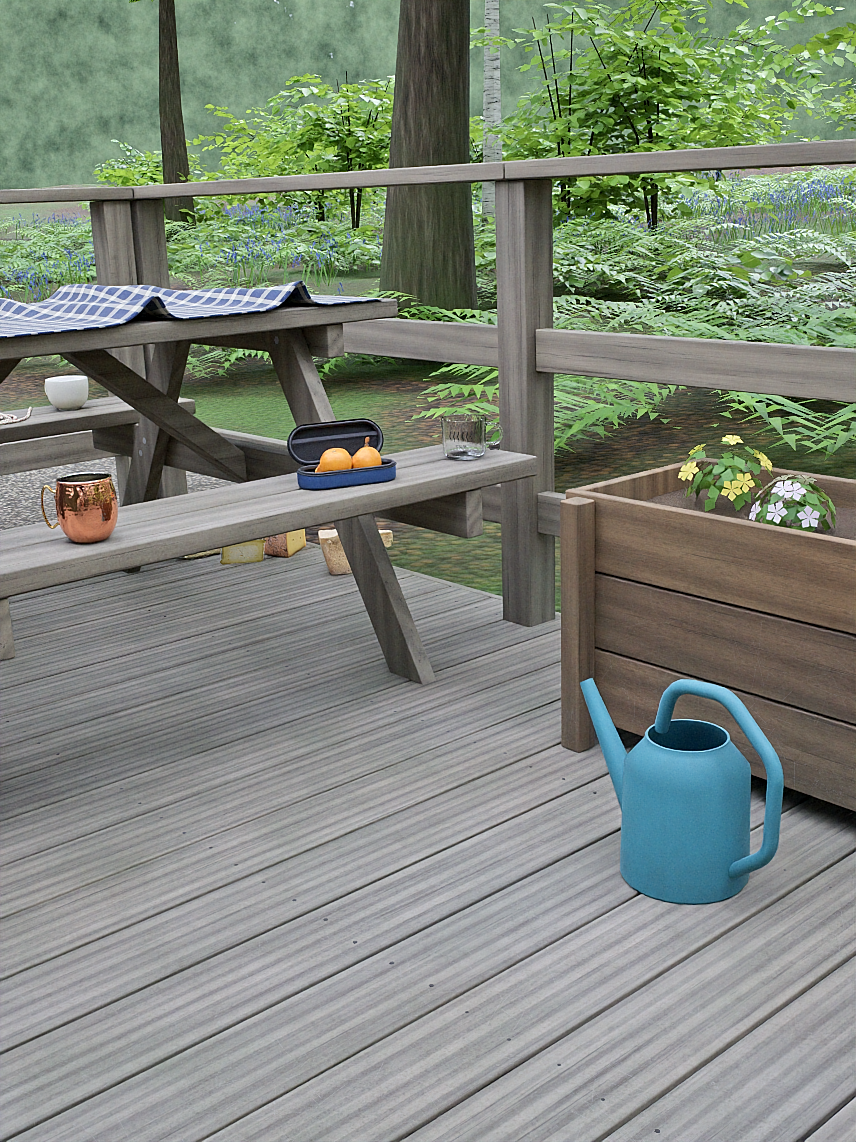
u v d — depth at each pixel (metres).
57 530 2.097
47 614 3.169
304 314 2.615
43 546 1.999
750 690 2.010
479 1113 1.381
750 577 1.965
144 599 3.263
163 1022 1.557
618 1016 1.536
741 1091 1.400
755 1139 1.327
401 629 2.633
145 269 3.900
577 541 2.162
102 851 1.979
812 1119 1.353
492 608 3.091
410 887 1.845
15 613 3.185
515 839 1.973
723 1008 1.543
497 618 3.015
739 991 1.575
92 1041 1.525
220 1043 1.514
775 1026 1.507
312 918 1.774
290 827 2.035
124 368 2.731
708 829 1.741
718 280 8.681
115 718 2.501
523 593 2.933
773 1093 1.394
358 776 2.211
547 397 2.838
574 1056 1.467
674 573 2.075
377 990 1.606
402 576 3.380
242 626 3.023
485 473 2.472
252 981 1.633
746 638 1.994
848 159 2.106
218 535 2.095
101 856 1.964
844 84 28.512
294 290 2.629
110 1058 1.493
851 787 1.906
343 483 2.329
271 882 1.872
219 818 2.074
